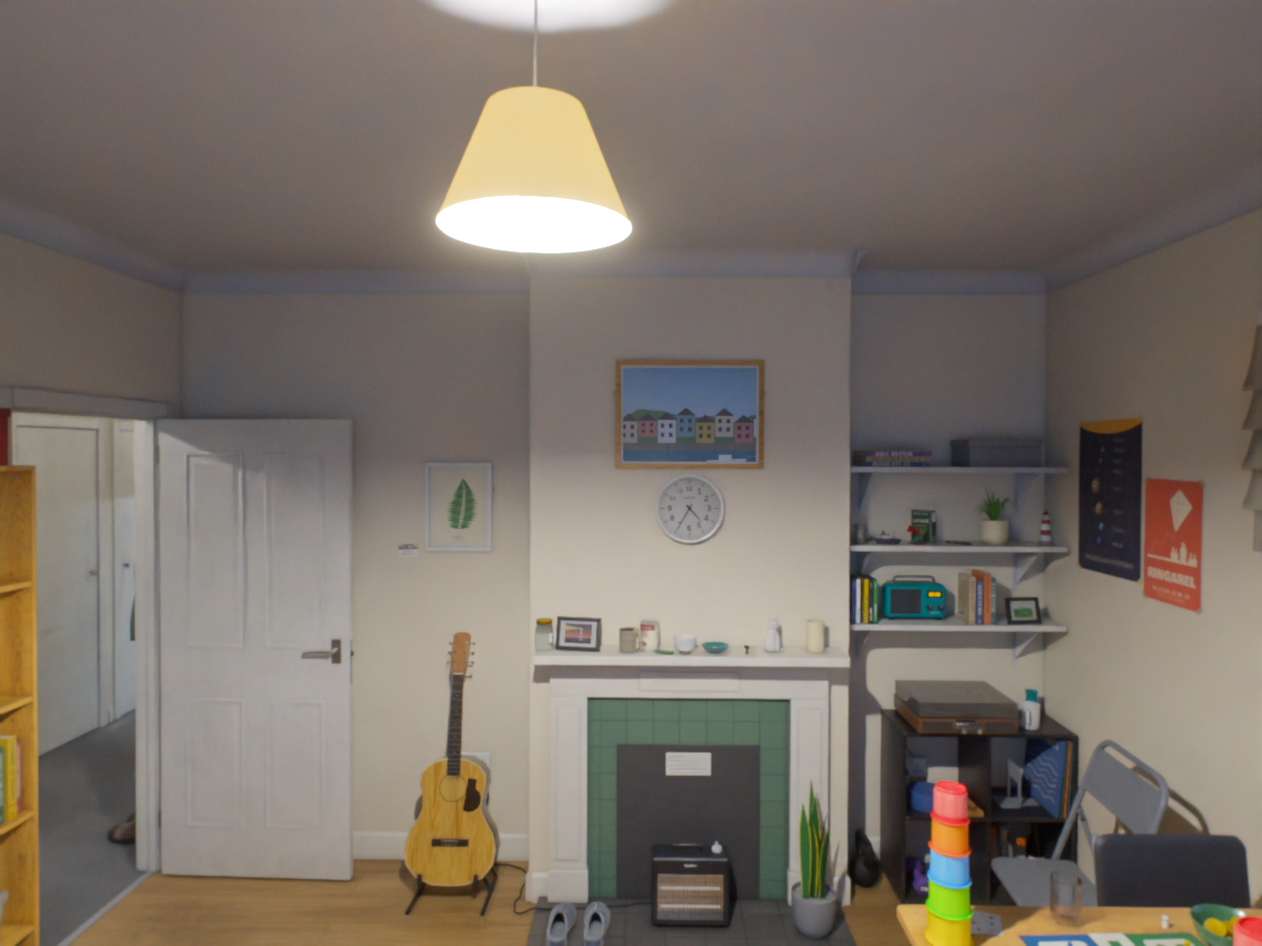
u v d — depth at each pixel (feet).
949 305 11.749
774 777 10.704
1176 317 8.826
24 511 7.869
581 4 4.750
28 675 7.891
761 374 10.634
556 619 10.784
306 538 11.263
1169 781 8.914
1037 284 11.698
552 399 10.743
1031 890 8.470
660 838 10.720
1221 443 8.123
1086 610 10.623
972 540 11.760
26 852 7.916
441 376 11.881
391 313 11.880
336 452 11.234
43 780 14.765
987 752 10.756
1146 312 9.361
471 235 4.408
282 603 11.293
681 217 9.023
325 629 11.277
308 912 10.559
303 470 11.251
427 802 10.871
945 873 5.829
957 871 5.809
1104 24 4.949
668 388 10.689
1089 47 5.229
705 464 10.663
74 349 9.710
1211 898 6.930
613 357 10.723
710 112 6.246
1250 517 7.727
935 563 11.804
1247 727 7.755
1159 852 6.985
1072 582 10.977
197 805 11.396
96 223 9.346
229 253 10.734
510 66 5.515
